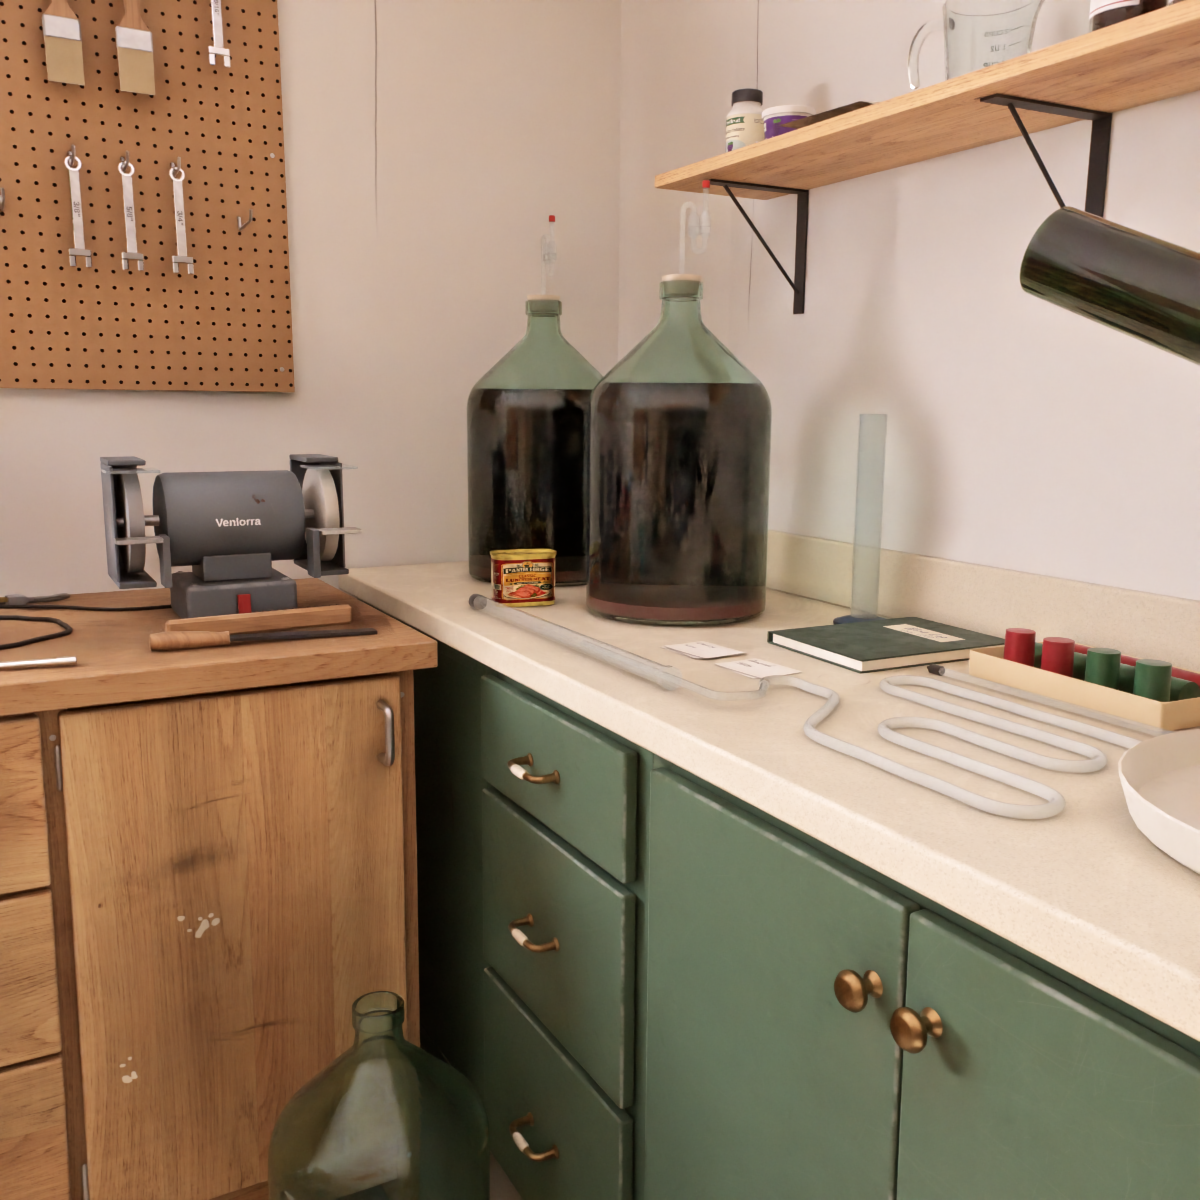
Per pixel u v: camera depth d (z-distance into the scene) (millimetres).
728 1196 1120
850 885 922
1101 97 1266
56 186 1823
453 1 2105
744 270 1973
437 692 1818
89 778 1409
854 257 1729
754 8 1899
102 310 1880
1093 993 749
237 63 1923
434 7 2090
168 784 1455
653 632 1575
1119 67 1155
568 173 2263
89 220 1852
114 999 1464
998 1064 798
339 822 1573
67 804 1402
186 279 1934
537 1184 1542
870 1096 921
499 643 1497
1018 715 1172
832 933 947
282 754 1520
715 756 1054
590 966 1351
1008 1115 794
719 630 1592
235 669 1450
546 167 2239
